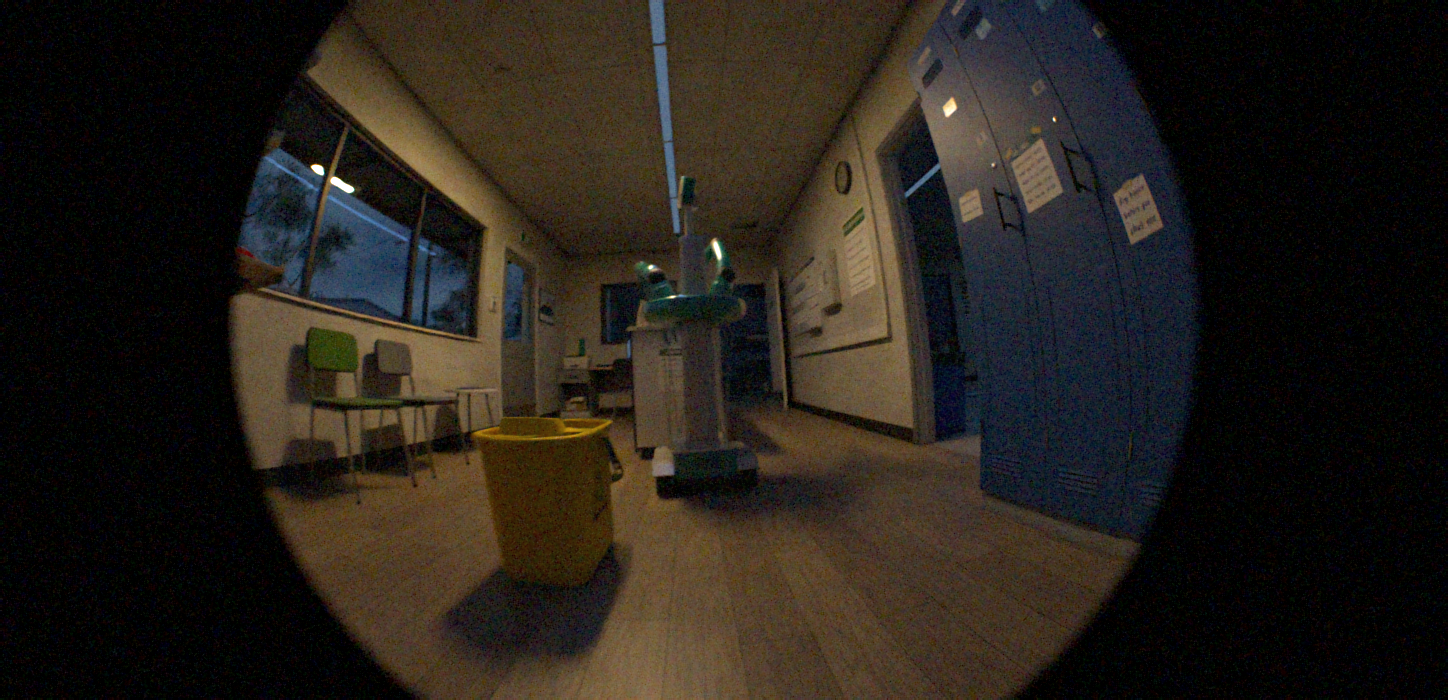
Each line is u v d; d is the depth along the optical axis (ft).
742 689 1.519
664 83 8.254
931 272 21.982
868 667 1.545
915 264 7.849
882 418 9.041
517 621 2.071
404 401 5.846
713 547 3.659
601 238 18.846
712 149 11.675
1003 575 2.065
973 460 5.390
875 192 8.802
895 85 7.018
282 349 3.559
